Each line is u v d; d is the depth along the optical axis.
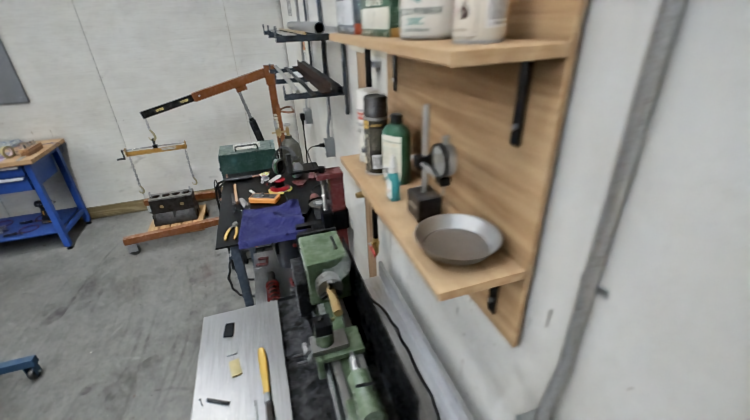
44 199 3.180
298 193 2.299
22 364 2.095
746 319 0.334
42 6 3.095
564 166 0.508
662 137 0.376
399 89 0.978
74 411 1.972
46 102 3.384
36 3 3.076
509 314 0.665
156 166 3.913
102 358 2.281
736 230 0.329
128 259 3.237
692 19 0.333
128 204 3.993
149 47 3.447
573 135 0.484
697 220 0.358
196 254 3.266
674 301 0.394
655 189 0.392
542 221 0.554
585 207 0.486
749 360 0.337
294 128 4.196
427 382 1.043
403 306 1.223
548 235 0.562
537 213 0.545
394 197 0.821
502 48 0.411
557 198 0.531
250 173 2.632
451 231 0.686
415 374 1.068
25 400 2.042
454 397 0.931
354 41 0.745
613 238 0.453
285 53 3.831
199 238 3.506
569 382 0.576
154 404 1.991
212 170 4.113
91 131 3.592
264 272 2.659
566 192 0.513
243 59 3.734
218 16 3.511
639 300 0.434
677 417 0.414
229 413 0.983
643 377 0.447
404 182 0.900
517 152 0.564
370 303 1.014
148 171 3.910
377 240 1.452
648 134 0.389
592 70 0.440
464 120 0.694
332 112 2.040
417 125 0.907
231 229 1.933
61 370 2.212
